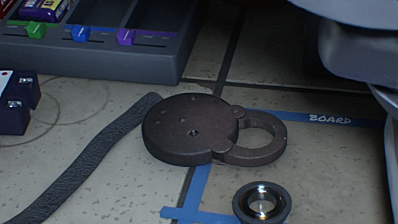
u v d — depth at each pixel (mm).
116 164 470
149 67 521
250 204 436
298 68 540
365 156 463
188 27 542
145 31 538
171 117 484
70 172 463
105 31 541
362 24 134
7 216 439
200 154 457
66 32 542
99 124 502
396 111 193
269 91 520
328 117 494
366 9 127
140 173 462
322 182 447
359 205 431
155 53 515
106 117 508
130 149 480
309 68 522
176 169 463
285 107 505
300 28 582
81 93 531
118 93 528
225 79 537
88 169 465
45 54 534
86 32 524
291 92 518
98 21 590
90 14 600
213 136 467
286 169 458
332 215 426
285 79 530
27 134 498
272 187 437
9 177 466
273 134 476
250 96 517
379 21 130
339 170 454
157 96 512
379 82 177
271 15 599
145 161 471
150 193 448
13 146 489
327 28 165
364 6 126
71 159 476
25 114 497
